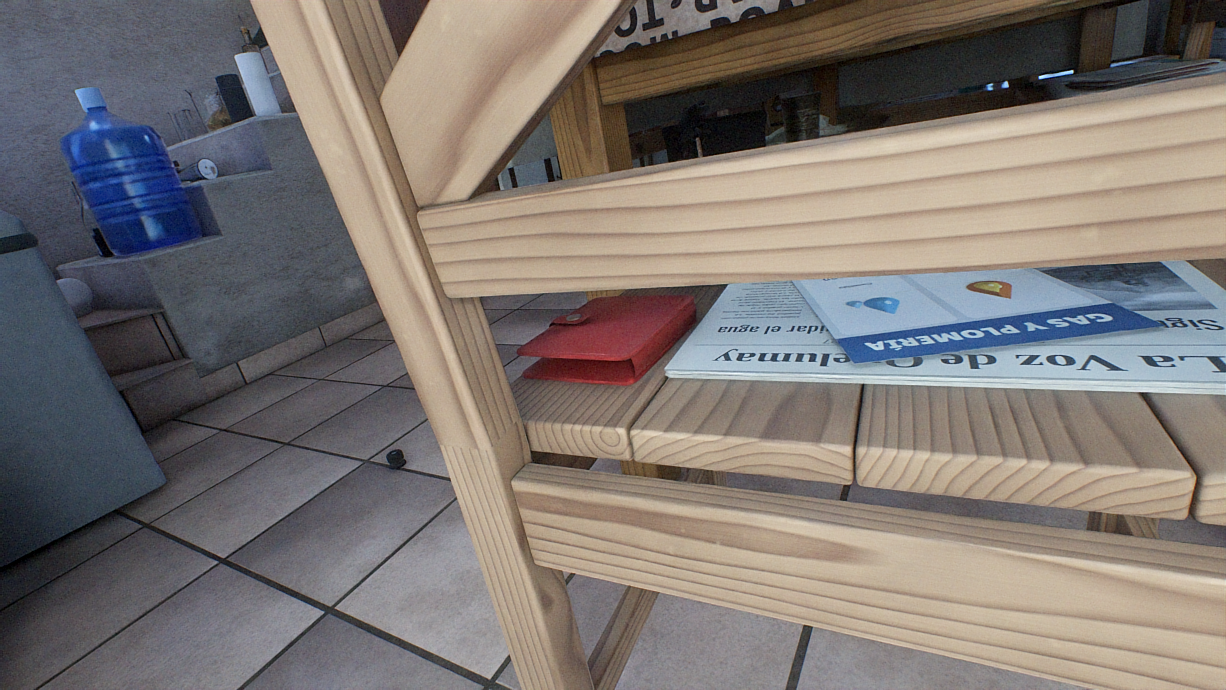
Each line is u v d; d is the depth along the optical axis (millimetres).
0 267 1139
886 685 616
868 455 258
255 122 2058
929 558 234
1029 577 219
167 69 2472
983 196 167
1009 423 255
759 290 465
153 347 1882
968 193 168
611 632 499
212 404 1922
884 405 288
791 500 269
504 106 223
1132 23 1769
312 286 2263
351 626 850
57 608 1034
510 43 209
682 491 291
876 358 315
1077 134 151
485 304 2443
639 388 360
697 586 300
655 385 360
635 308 444
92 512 1284
